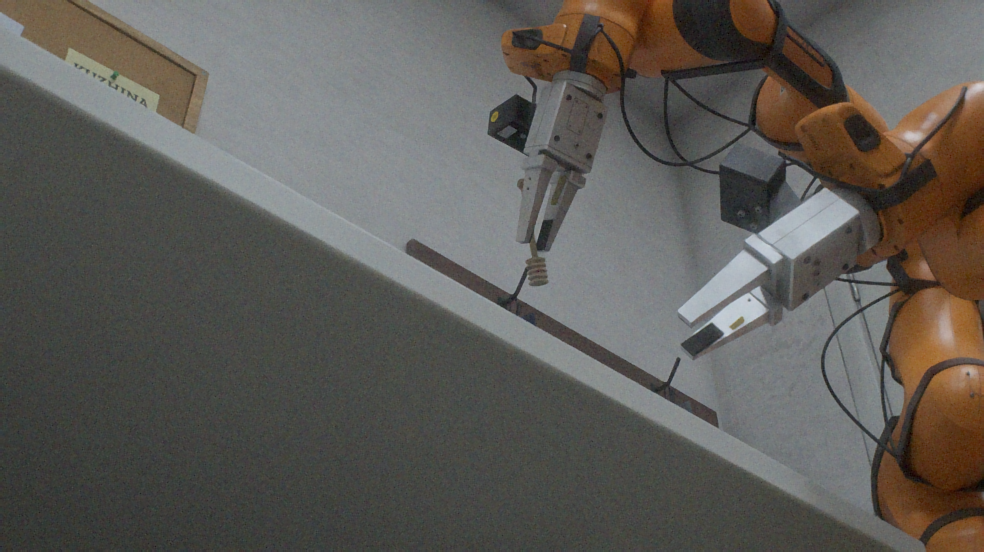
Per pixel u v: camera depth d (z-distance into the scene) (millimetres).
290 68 1880
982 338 1244
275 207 513
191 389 612
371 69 2051
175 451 662
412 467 677
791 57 1156
